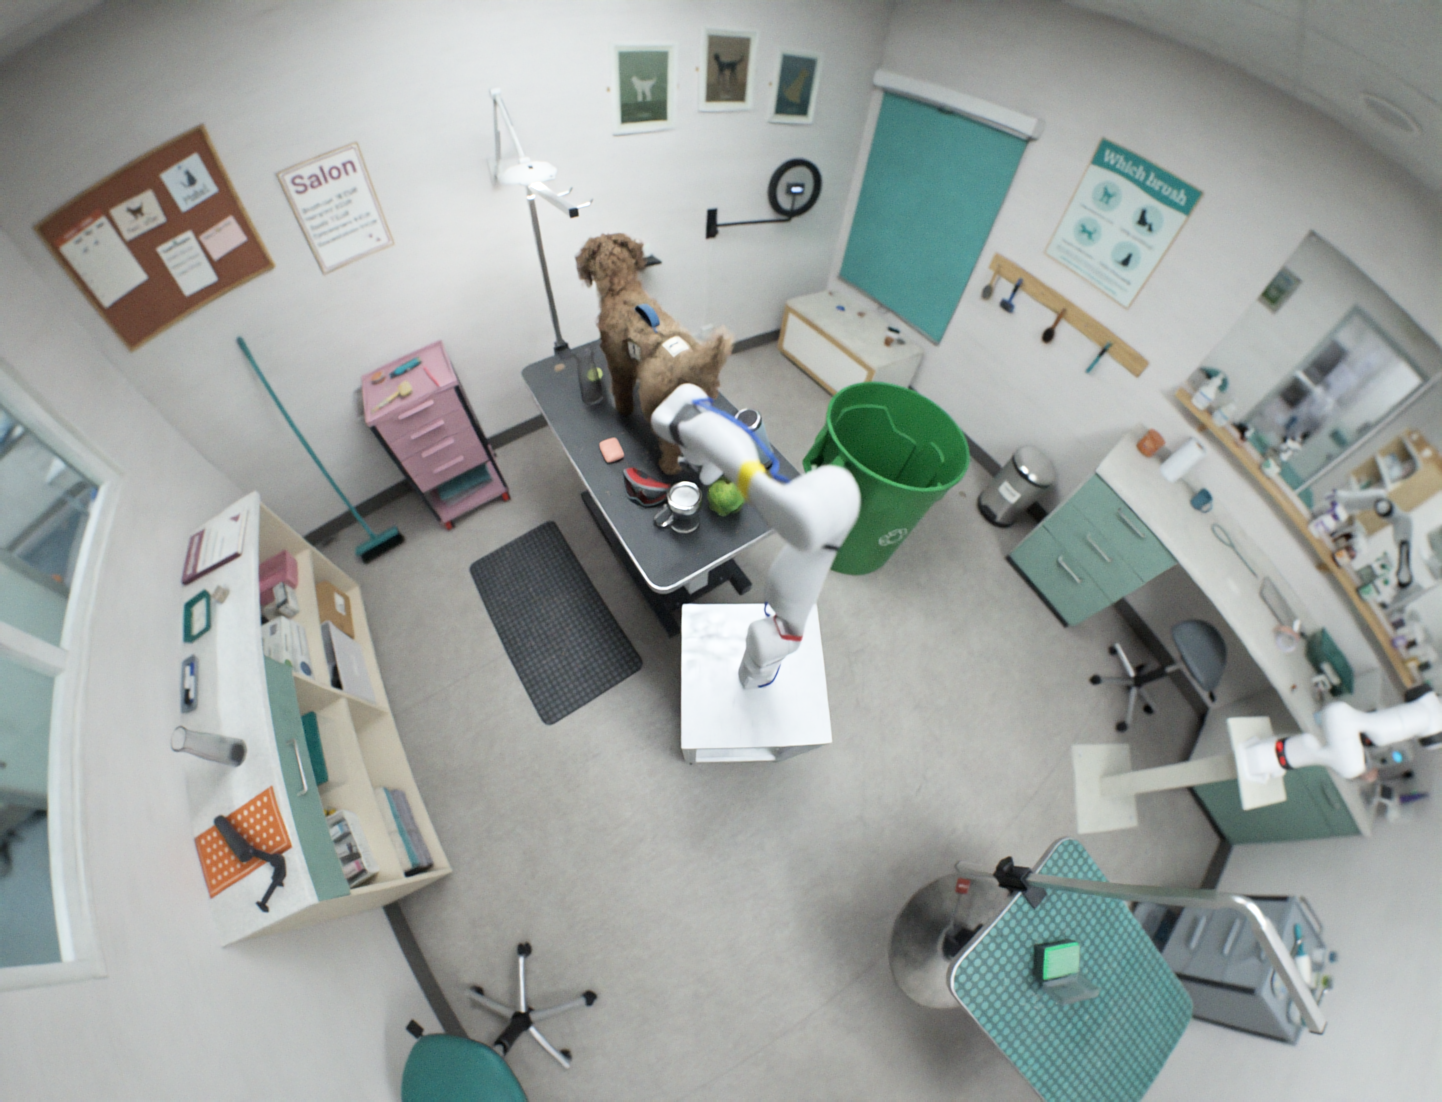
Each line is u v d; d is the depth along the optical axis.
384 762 1.484
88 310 0.619
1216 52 0.581
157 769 0.626
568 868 1.463
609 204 1.751
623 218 1.850
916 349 2.595
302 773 0.853
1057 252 1.635
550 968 1.249
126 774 0.526
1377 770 0.767
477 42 0.914
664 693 1.866
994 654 2.054
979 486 2.635
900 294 2.561
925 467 1.981
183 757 0.731
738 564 2.214
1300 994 0.232
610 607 2.047
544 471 2.427
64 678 0.458
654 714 1.816
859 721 1.857
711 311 2.665
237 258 0.938
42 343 0.469
